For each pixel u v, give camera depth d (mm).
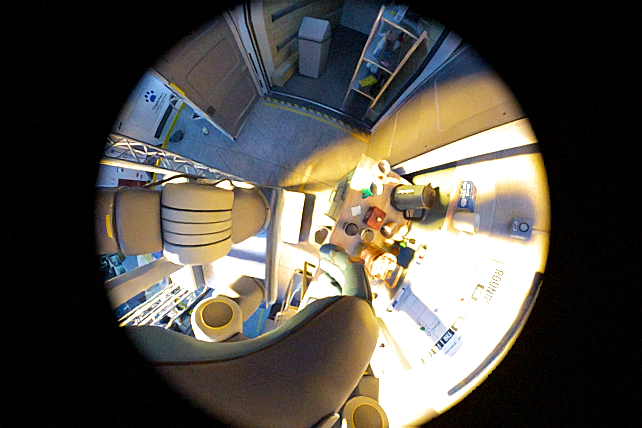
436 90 332
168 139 972
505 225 159
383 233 627
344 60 1191
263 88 1095
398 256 689
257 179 1340
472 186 273
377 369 315
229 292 221
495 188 209
